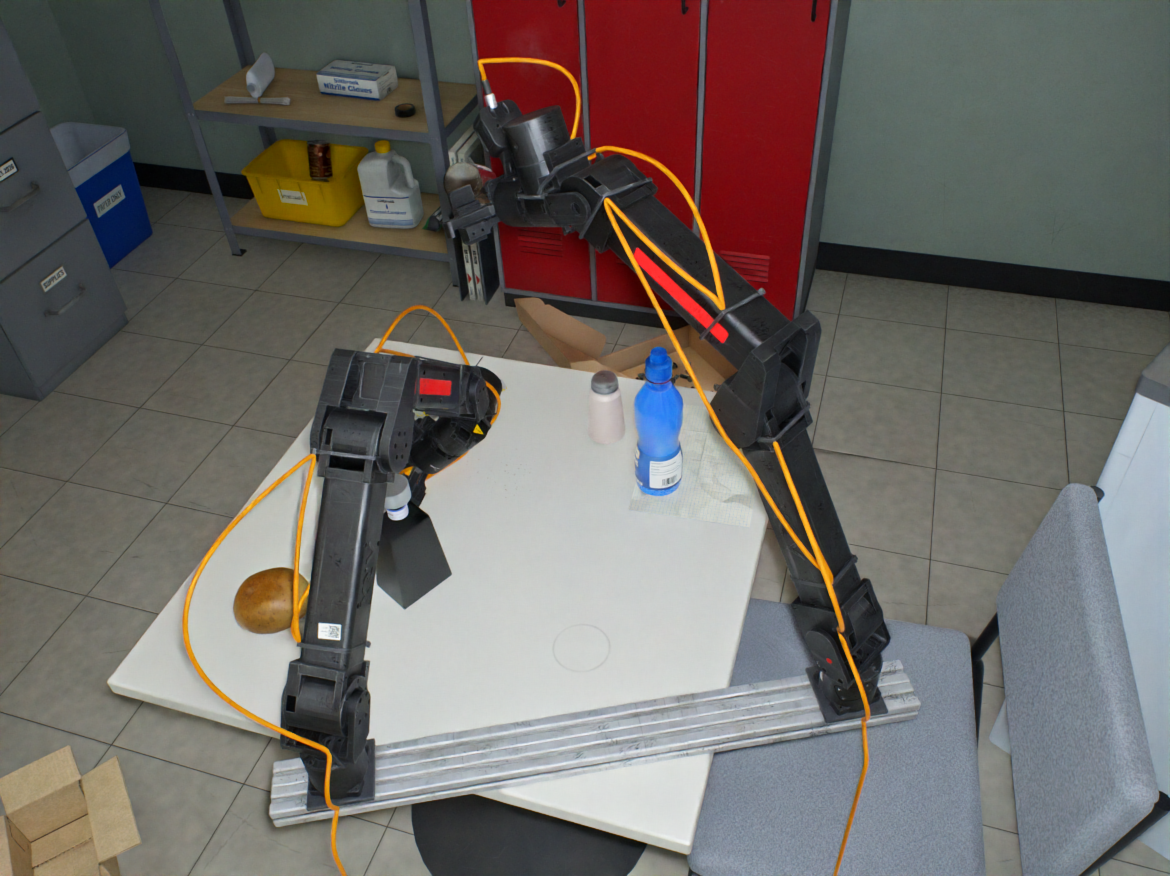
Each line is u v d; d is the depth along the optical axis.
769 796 1.301
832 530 0.971
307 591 0.992
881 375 2.702
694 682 1.137
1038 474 2.390
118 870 1.752
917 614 2.095
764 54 2.280
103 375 2.873
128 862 1.771
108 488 2.510
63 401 2.790
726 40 2.286
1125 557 1.439
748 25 2.249
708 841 1.260
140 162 3.699
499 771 1.032
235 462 2.561
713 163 2.497
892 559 2.211
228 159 3.559
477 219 1.059
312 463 0.953
